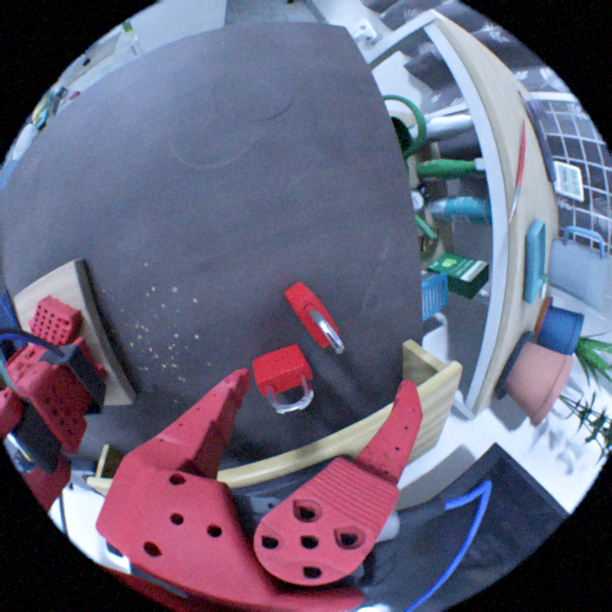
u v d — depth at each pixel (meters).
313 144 0.146
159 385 0.171
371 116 0.148
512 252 0.137
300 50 0.102
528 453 0.154
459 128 0.263
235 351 0.186
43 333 0.081
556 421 0.155
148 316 0.150
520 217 0.119
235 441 0.224
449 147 0.426
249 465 0.143
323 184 0.161
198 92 0.099
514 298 0.151
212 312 0.168
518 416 0.228
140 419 0.175
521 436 0.191
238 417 0.212
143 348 0.156
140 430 0.178
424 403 0.168
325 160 0.154
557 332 0.190
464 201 0.369
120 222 0.118
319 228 0.173
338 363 0.227
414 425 0.060
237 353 0.187
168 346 0.164
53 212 0.080
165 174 0.120
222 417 0.069
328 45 0.103
